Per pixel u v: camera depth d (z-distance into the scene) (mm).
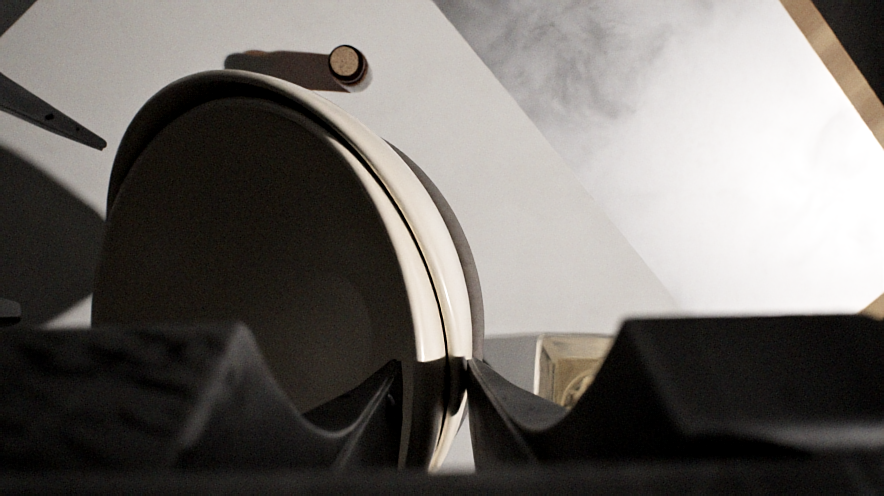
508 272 389
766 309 401
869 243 396
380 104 367
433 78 366
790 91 376
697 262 393
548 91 370
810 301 401
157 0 352
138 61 357
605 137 377
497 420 92
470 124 371
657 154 380
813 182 387
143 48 356
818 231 393
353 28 359
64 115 135
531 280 390
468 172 377
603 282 393
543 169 378
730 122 378
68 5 350
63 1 350
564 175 379
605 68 369
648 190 384
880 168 387
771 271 396
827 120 380
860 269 399
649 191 384
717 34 368
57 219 372
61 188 369
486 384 111
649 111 375
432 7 358
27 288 379
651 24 366
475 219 382
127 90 360
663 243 390
